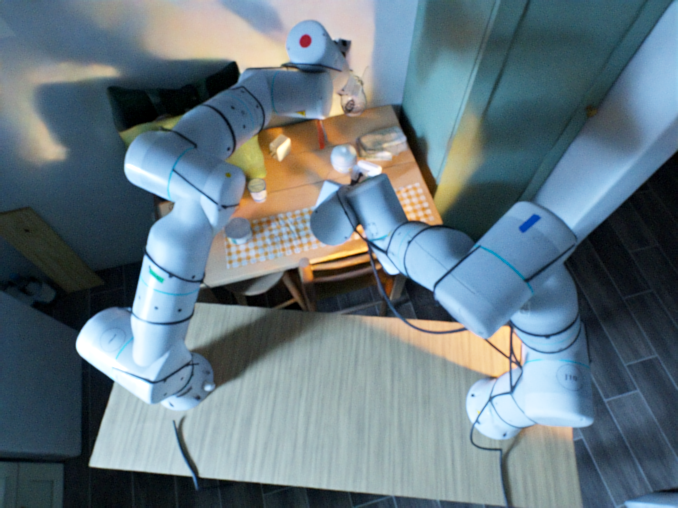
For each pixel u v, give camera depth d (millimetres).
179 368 844
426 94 1467
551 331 644
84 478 1798
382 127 1661
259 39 1332
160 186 702
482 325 540
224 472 1101
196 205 699
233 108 813
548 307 610
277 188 1534
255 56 1381
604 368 1993
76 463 1824
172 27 1232
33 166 1538
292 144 1625
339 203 892
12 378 1500
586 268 2223
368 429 1145
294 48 923
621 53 1198
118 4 1143
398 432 1142
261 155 1439
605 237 2305
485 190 1704
